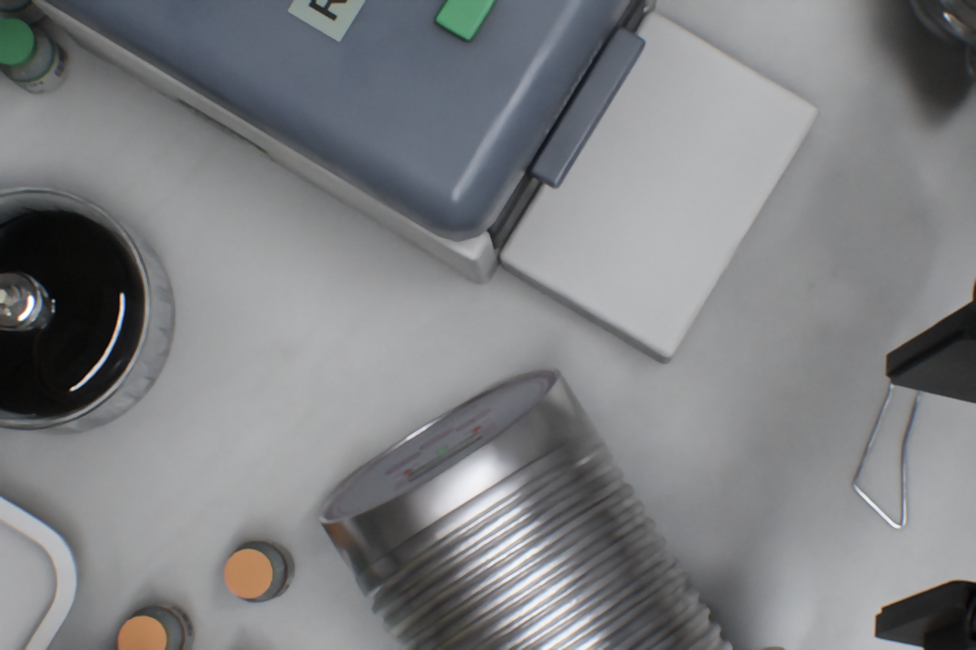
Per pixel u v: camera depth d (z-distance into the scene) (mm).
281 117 639
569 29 636
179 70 648
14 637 747
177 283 762
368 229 761
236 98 643
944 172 755
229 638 747
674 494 746
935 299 750
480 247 678
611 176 725
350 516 666
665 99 728
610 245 723
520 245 724
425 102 634
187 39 640
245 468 754
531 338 755
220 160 766
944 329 472
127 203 766
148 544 752
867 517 743
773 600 741
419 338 756
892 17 762
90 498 755
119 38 653
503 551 646
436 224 640
